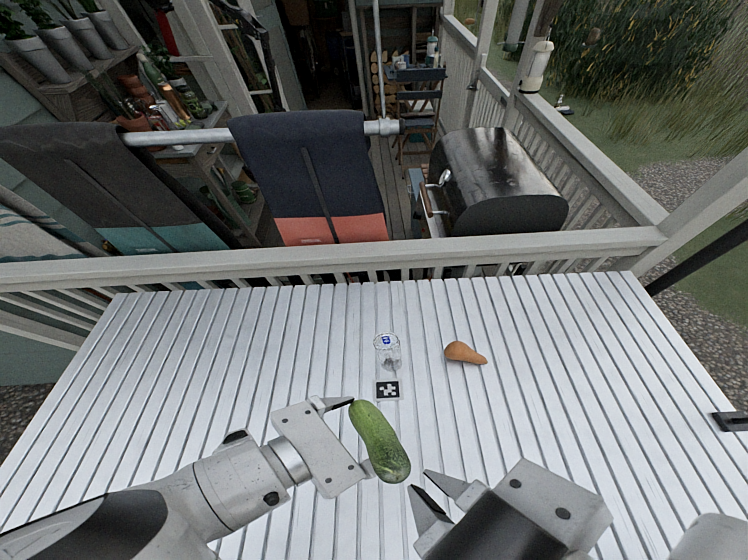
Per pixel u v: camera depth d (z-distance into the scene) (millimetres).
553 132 1178
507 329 672
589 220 1065
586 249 772
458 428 544
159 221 690
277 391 595
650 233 763
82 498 495
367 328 682
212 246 781
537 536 99
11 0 987
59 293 1079
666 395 573
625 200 869
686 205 698
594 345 642
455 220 784
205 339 678
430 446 527
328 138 539
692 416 548
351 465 237
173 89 1506
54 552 92
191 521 159
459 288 761
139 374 624
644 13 3226
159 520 119
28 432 556
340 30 3167
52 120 1124
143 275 751
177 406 580
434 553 114
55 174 572
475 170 791
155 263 735
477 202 721
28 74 1022
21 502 488
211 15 1406
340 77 4553
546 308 705
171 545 114
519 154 832
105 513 113
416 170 1809
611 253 827
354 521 463
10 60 975
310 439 241
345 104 3878
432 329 676
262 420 561
